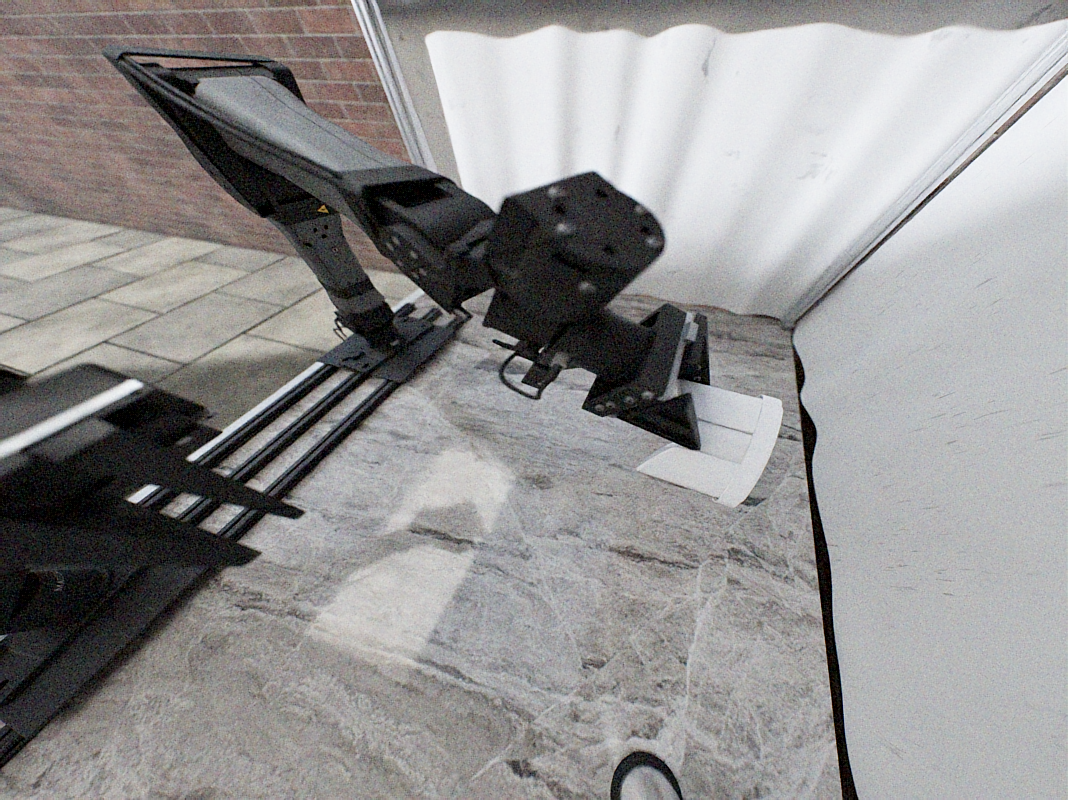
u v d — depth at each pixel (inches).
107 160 77.75
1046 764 7.19
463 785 10.57
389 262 80.67
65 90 62.91
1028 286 11.30
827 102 16.20
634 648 12.95
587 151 21.40
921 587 11.07
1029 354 10.72
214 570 14.88
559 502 17.06
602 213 5.25
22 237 99.30
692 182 21.23
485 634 13.27
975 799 7.93
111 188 87.57
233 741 11.24
